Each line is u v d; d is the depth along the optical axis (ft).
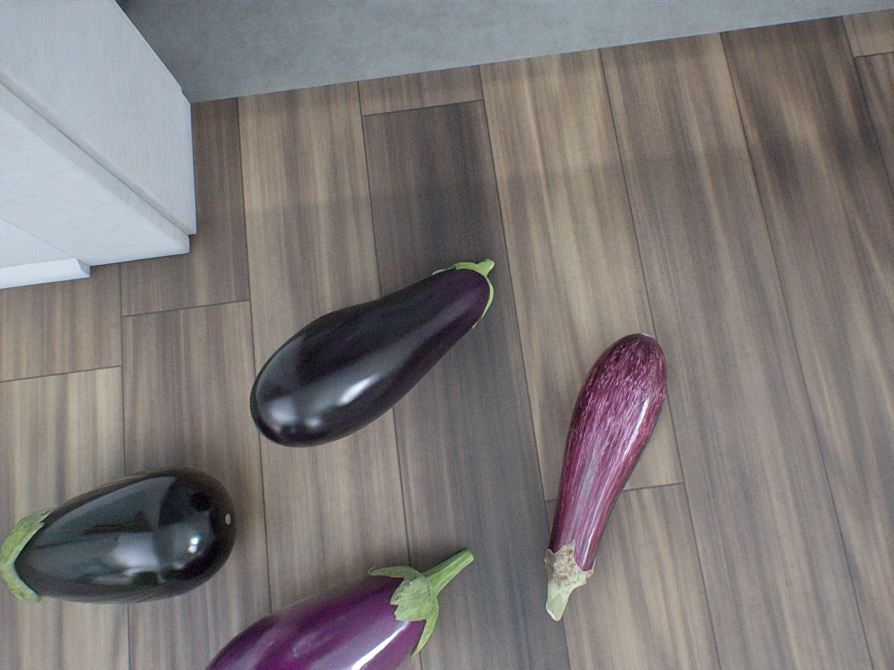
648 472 1.610
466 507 1.606
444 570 1.521
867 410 1.625
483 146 1.800
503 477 1.618
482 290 1.591
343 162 1.803
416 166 1.794
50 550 1.376
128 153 1.434
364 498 1.618
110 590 1.355
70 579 1.362
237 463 1.645
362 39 1.879
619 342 1.528
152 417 1.675
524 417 1.647
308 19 1.897
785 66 1.822
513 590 1.564
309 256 1.750
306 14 1.901
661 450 1.620
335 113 1.834
